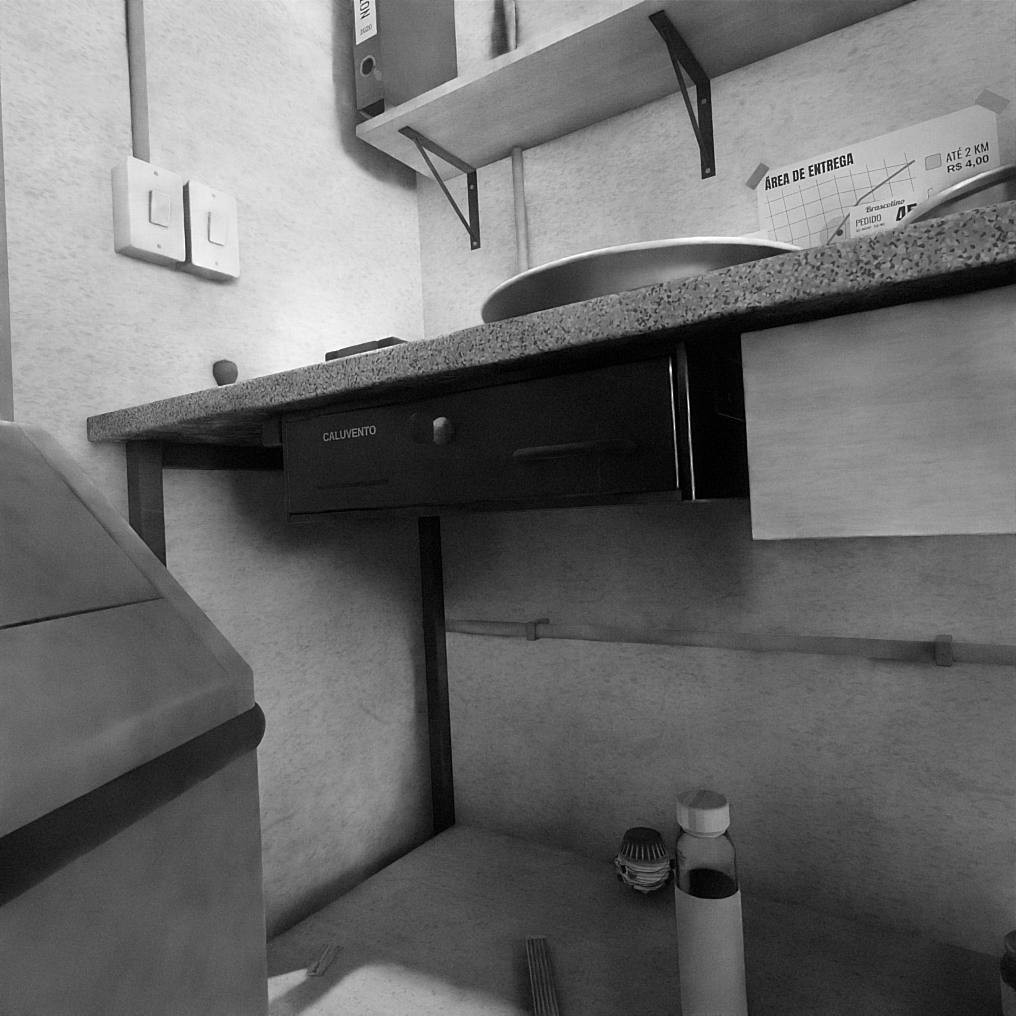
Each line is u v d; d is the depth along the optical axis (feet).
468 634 4.596
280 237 3.807
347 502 2.161
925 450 1.315
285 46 3.907
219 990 1.528
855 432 1.379
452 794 4.286
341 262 4.169
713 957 2.439
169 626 1.610
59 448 1.818
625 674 3.996
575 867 3.677
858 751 3.348
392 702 4.324
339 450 2.177
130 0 3.117
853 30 3.318
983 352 1.264
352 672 4.067
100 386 2.979
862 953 2.864
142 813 1.309
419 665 4.547
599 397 1.693
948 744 3.149
